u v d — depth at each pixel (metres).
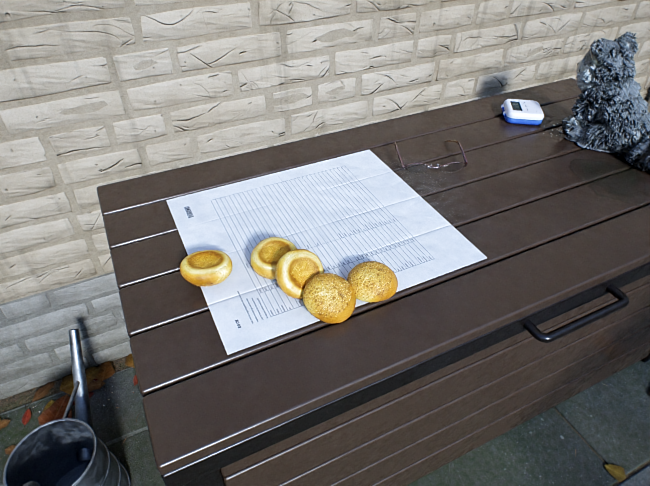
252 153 1.008
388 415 0.759
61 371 1.252
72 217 1.008
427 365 0.652
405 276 0.730
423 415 0.835
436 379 0.757
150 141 0.983
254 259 0.706
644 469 1.101
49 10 0.773
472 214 0.852
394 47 1.100
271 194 0.892
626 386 1.265
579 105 1.018
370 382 0.608
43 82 0.830
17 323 1.107
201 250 0.772
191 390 0.582
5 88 0.810
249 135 1.076
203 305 0.686
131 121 0.938
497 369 0.849
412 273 0.735
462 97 1.294
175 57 0.904
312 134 1.150
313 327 0.658
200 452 0.529
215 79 0.961
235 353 0.623
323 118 1.133
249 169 0.961
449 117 1.140
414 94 1.210
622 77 0.965
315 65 1.040
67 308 1.142
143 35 0.856
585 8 1.294
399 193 0.896
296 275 0.671
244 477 0.668
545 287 0.716
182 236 0.798
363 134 1.074
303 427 0.602
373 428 0.764
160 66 0.900
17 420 1.183
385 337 0.644
